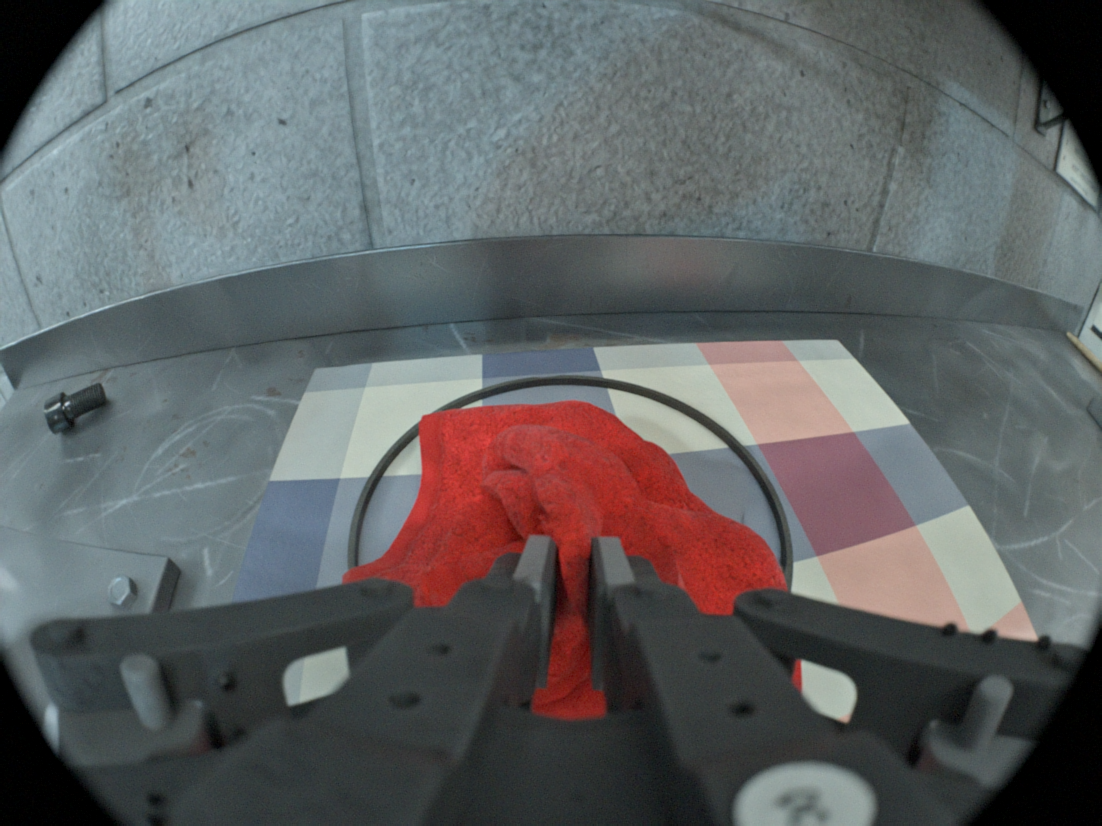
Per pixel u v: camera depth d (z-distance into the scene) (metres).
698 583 0.142
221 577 0.160
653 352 0.284
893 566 0.160
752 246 0.296
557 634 0.102
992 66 0.178
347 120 0.230
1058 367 0.303
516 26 0.205
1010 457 0.205
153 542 0.168
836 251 0.301
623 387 0.252
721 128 0.255
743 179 0.280
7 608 0.099
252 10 0.163
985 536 0.162
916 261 0.309
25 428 0.225
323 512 0.189
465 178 0.267
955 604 0.138
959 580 0.147
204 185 0.233
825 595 0.155
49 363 0.266
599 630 0.074
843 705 0.118
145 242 0.246
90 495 0.184
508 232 0.295
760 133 0.257
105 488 0.190
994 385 0.268
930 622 0.135
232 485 0.200
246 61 0.186
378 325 0.309
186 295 0.266
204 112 0.200
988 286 0.329
